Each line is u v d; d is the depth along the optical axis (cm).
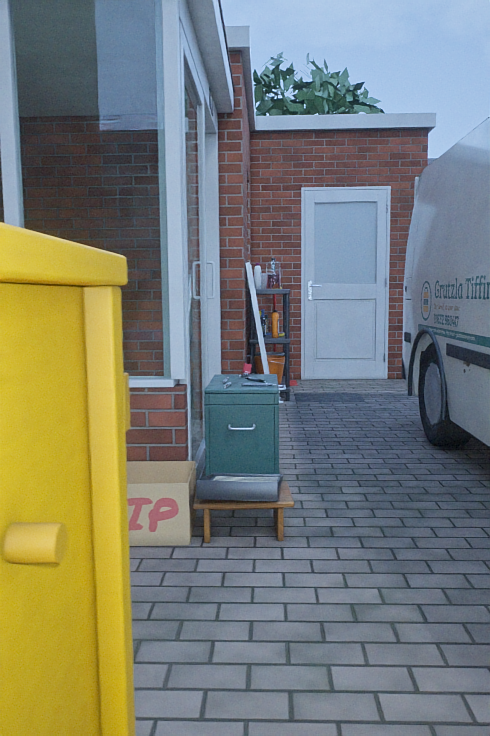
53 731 79.8
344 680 143.6
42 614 76.1
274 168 626.5
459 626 166.4
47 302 78.4
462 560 207.4
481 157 285.0
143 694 139.3
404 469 315.3
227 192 427.0
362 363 646.9
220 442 263.9
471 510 255.0
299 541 224.7
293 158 624.6
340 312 641.8
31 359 73.0
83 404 93.5
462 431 338.4
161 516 221.1
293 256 636.3
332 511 255.4
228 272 433.5
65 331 85.4
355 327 643.1
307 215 630.9
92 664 97.5
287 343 515.4
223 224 429.7
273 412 261.5
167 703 136.1
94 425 95.2
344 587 189.1
